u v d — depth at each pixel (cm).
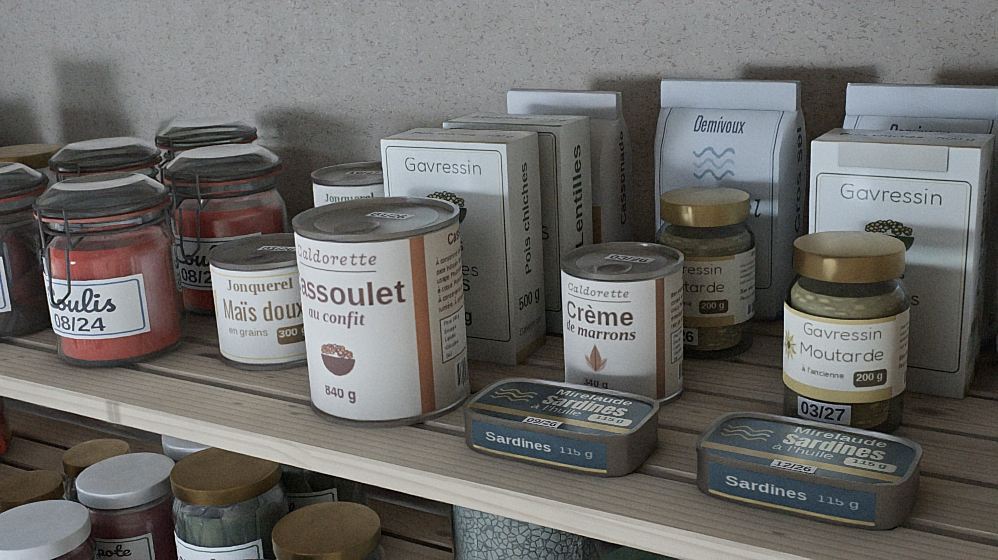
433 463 62.9
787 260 81.1
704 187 78.1
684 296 74.8
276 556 90.8
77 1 125.7
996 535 52.7
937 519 54.3
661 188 83.6
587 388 66.1
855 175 67.3
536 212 77.2
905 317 61.7
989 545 51.8
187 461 99.8
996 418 64.9
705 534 54.0
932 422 64.8
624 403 64.0
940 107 73.2
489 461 62.8
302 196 116.5
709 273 73.8
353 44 108.0
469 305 77.0
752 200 80.1
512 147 73.1
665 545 55.1
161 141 103.5
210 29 116.8
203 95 119.7
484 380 74.4
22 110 135.4
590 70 96.4
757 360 75.5
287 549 89.3
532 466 61.9
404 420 67.9
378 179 84.2
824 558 51.5
